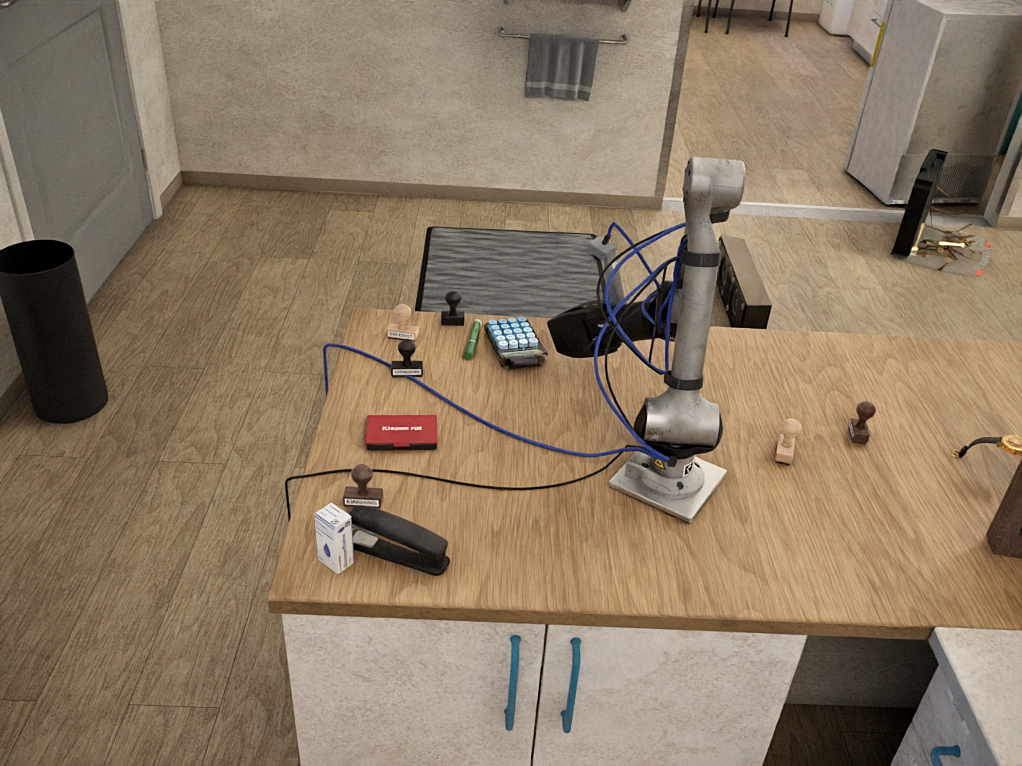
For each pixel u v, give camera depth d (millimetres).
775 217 4120
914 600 1266
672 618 1222
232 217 3802
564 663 1306
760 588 1267
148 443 2592
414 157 3981
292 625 1262
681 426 1344
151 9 3601
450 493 1389
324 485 1388
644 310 1462
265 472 2520
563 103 3848
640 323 1510
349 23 3669
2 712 1874
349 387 1598
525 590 1239
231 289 3320
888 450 1540
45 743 1823
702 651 1291
